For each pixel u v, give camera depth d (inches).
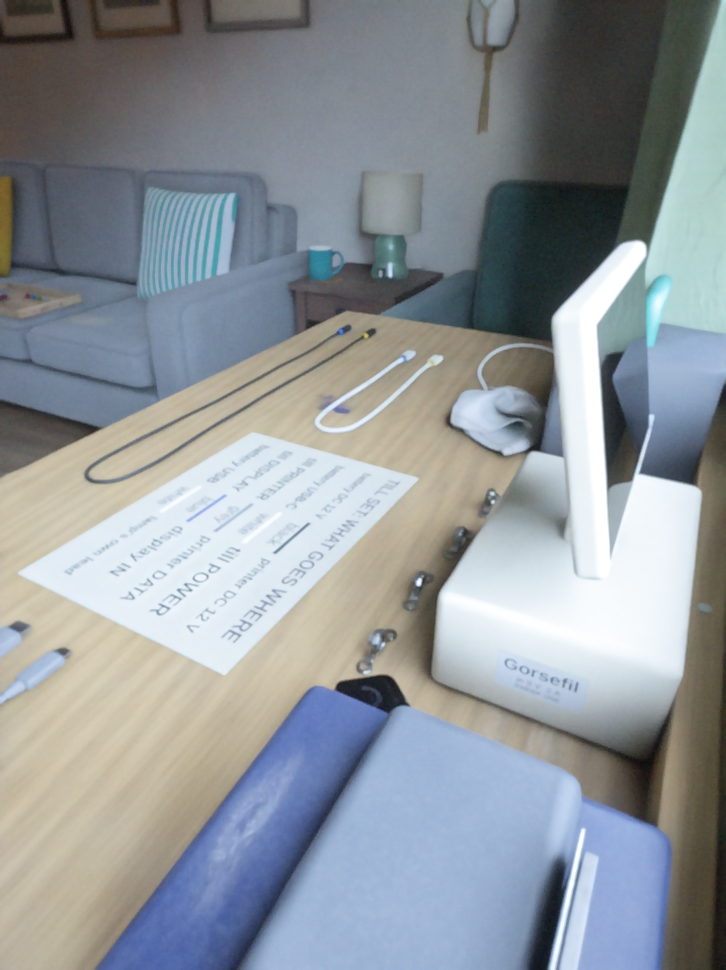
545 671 12.57
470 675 13.60
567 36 69.90
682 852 9.62
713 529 17.21
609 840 7.98
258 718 13.59
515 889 6.79
